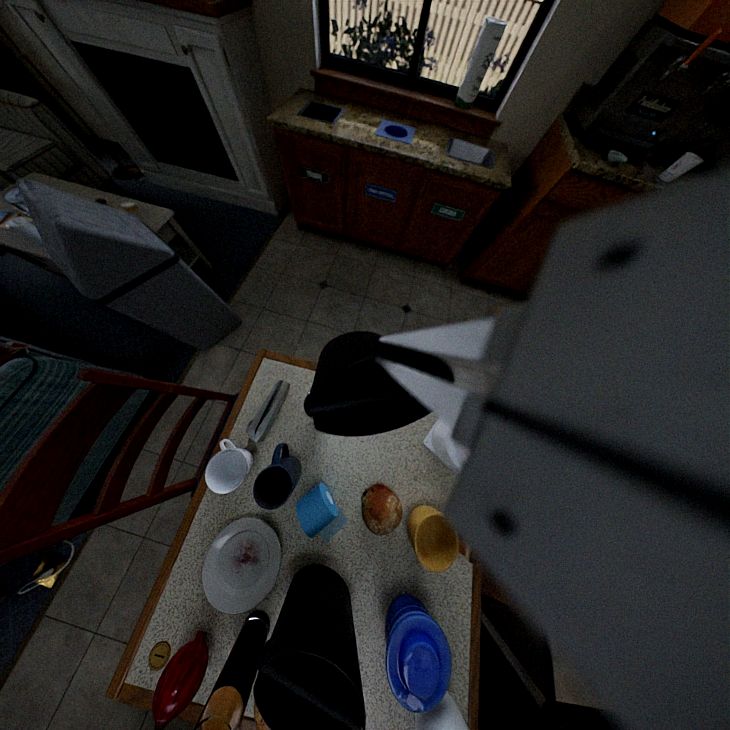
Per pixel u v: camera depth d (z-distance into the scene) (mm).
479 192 1074
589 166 805
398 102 1130
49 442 333
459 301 1609
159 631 329
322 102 1131
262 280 1494
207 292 983
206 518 393
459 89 1047
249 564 370
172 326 952
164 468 554
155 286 780
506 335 74
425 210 1253
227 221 1682
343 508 423
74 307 1275
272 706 238
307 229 1733
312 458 452
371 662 342
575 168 823
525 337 56
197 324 1061
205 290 967
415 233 1422
